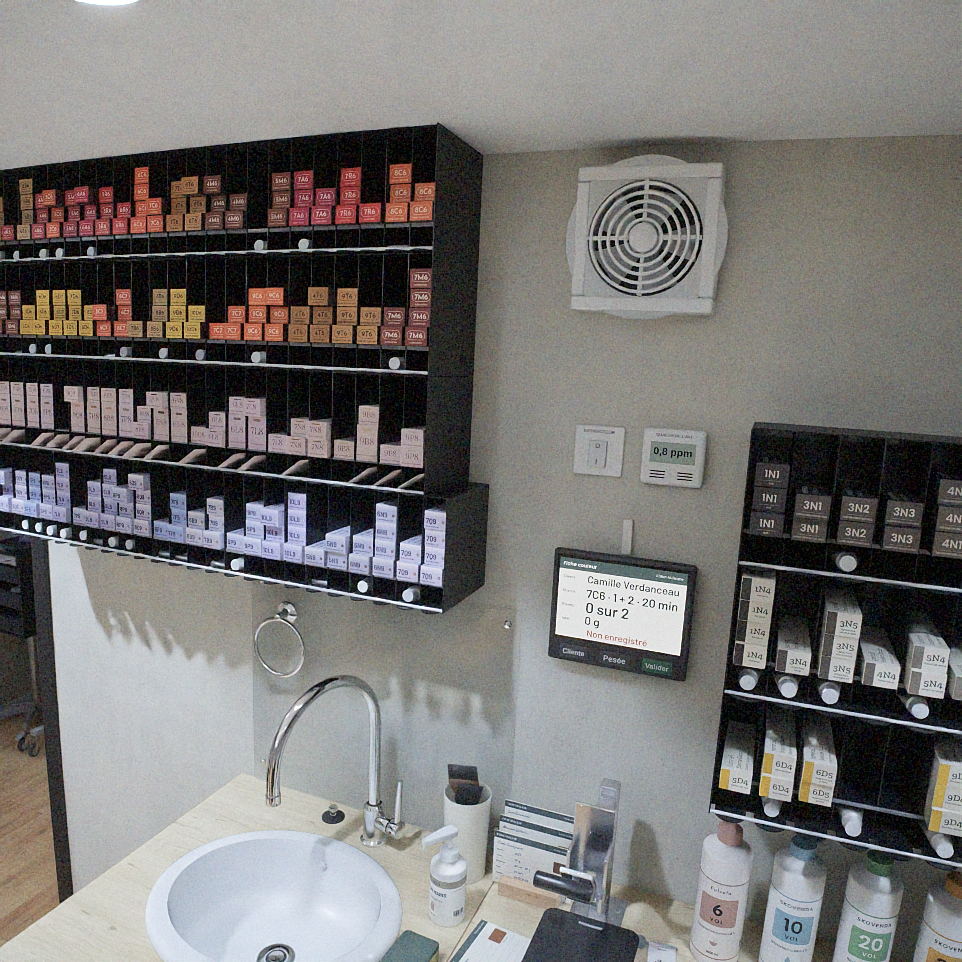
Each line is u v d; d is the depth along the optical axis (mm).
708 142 1133
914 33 720
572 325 1252
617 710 1312
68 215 1422
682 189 1102
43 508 1534
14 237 1467
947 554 924
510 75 907
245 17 768
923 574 1006
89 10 754
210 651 1651
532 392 1294
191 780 1730
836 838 1018
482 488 1315
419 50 842
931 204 1033
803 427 1081
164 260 1351
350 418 1301
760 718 1147
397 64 887
